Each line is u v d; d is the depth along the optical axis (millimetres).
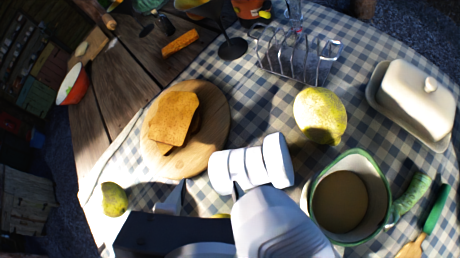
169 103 370
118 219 365
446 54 787
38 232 1463
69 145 1952
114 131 479
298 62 341
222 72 411
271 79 360
